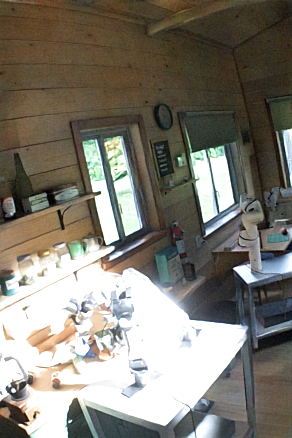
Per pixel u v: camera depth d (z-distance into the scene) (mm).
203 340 1719
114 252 2585
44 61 2063
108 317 1689
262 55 4330
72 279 2187
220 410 2352
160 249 2923
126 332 1390
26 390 1358
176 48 3342
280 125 4473
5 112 1849
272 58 4266
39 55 2031
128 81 2712
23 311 1890
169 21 2789
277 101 4399
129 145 2834
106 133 2638
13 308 1840
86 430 1559
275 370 2634
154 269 2846
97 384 1524
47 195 1921
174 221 2930
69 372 1692
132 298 1377
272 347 2968
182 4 2861
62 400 1461
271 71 4336
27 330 1898
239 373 2738
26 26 1942
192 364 1537
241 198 3165
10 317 1820
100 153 2631
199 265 3407
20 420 1322
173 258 2796
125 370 1601
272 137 4603
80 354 1806
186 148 3299
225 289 3842
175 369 1528
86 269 2284
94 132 2520
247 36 4255
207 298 3514
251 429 1833
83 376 1637
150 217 2950
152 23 2883
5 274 1628
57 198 1901
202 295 3433
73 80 2257
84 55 2341
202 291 3435
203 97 3703
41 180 2041
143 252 2749
